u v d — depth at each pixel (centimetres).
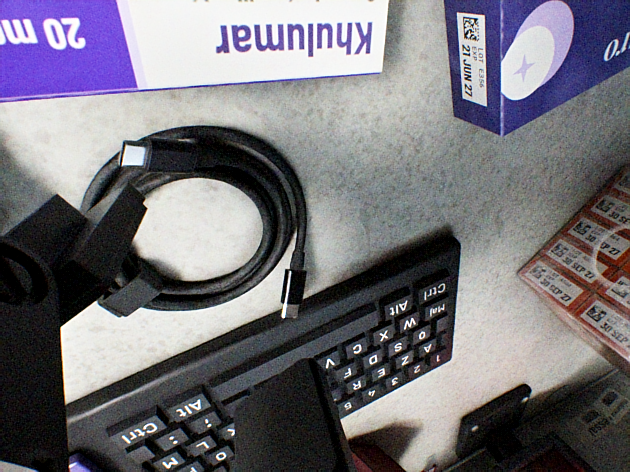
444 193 21.2
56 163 12.8
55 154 12.6
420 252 22.2
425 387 33.0
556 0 13.7
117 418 18.4
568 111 21.8
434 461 43.8
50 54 8.0
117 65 8.6
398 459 39.1
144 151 11.4
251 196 15.4
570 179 25.4
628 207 25.8
